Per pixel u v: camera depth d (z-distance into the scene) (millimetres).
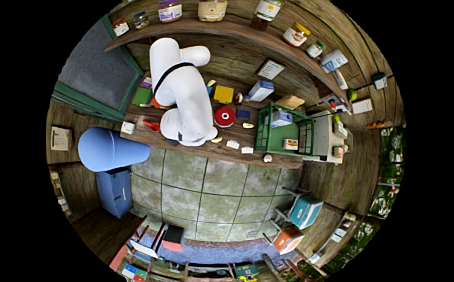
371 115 301
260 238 1492
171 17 114
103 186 647
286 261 1435
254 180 1553
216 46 409
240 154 659
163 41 126
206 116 190
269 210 1564
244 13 168
